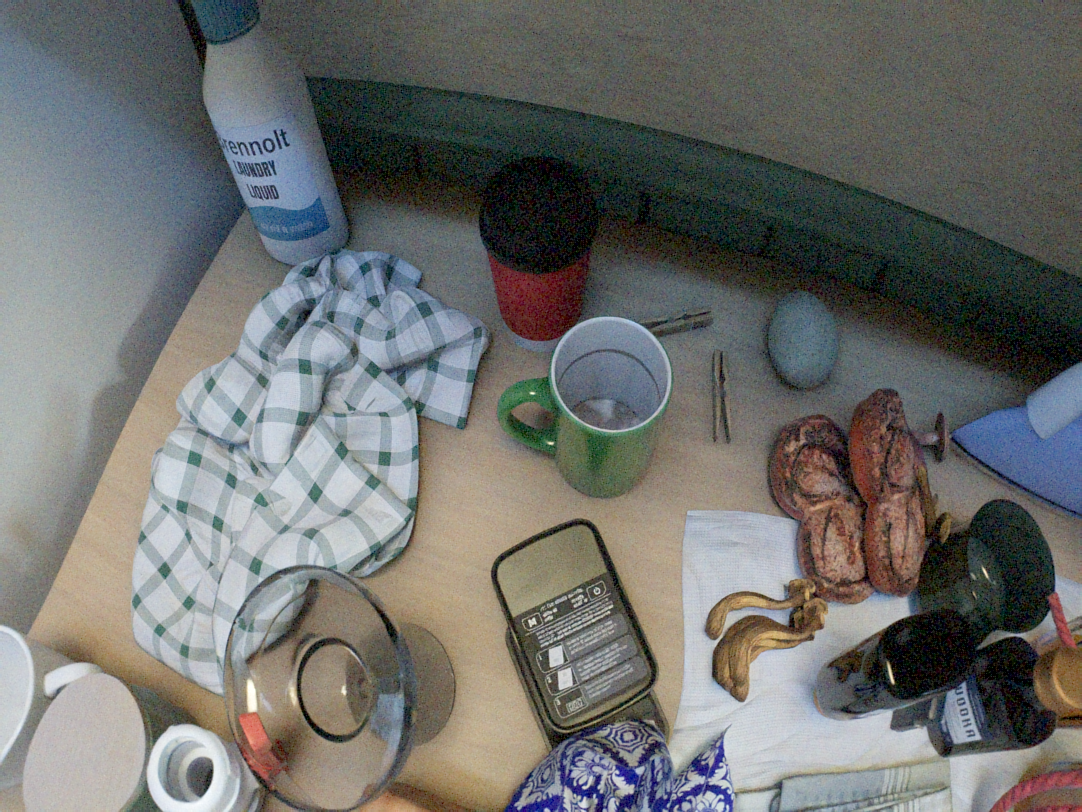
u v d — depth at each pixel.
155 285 0.532
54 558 0.444
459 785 0.364
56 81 0.364
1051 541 0.432
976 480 0.461
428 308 0.468
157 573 0.411
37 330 0.396
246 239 0.575
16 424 0.390
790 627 0.381
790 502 0.429
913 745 0.366
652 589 0.426
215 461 0.438
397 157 0.603
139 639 0.385
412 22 0.470
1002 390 0.502
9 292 0.366
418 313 0.463
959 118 0.386
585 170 0.519
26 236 0.370
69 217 0.405
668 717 0.386
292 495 0.419
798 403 0.494
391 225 0.579
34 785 0.265
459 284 0.546
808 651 0.403
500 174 0.434
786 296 0.493
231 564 0.382
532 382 0.400
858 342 0.523
